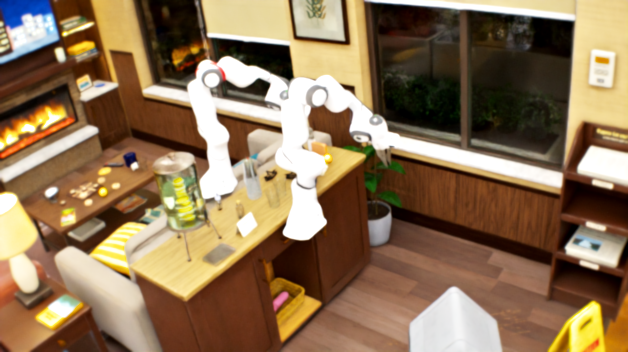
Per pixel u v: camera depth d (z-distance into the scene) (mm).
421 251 3915
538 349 3029
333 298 3622
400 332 3296
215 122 3099
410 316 3397
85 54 5625
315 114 4303
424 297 3521
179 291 2517
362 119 2804
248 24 4422
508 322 3238
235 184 3264
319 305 3452
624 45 2700
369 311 3480
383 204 4076
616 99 2856
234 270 2731
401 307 3473
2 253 2710
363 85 3921
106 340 3508
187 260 2696
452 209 3907
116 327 3128
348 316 3466
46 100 5373
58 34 5313
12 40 4881
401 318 3392
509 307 3341
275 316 3080
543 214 3465
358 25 3716
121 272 3309
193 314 2575
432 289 3574
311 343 3310
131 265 2724
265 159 3602
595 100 2935
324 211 3232
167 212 2627
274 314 3068
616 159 2880
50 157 5414
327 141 3841
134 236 2984
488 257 3764
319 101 2512
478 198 3727
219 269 2625
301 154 2651
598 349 2498
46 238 4356
